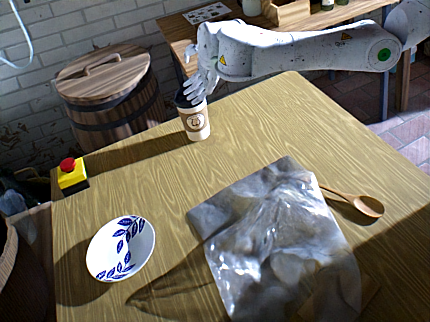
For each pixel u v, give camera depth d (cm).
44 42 167.6
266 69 72.7
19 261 84.8
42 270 96.4
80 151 193.2
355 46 73.9
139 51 162.1
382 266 68.1
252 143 102.9
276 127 107.2
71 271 76.1
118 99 140.5
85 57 164.6
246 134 106.5
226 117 114.5
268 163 95.6
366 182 85.7
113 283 72.7
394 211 77.9
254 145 102.1
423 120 194.2
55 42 169.6
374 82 229.6
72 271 76.1
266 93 122.3
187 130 105.5
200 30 78.7
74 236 83.8
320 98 115.8
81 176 94.6
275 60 72.4
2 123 172.2
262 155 98.4
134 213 87.5
